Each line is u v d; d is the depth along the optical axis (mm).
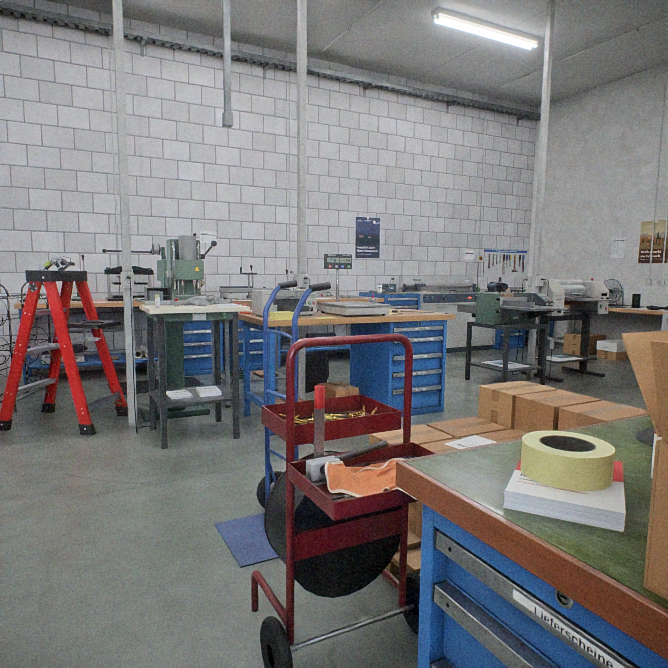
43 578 2051
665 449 528
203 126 6541
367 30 6266
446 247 8501
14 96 5612
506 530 693
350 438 3816
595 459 733
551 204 8895
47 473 3103
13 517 2550
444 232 8449
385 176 7822
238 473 3134
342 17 5953
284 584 2028
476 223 8723
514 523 696
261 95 6835
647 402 543
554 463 746
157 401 3619
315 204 7354
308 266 7411
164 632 1753
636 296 7045
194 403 3607
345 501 1237
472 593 846
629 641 579
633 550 630
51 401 4430
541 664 711
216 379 4151
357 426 1603
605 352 7552
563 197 8679
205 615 1841
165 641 1710
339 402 1855
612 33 6275
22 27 5576
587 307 6269
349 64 7299
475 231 8733
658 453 535
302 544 1538
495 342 8378
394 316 4202
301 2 4286
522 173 9067
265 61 6593
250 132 6819
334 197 7476
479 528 739
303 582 1572
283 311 3885
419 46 6694
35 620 1805
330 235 7514
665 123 7182
